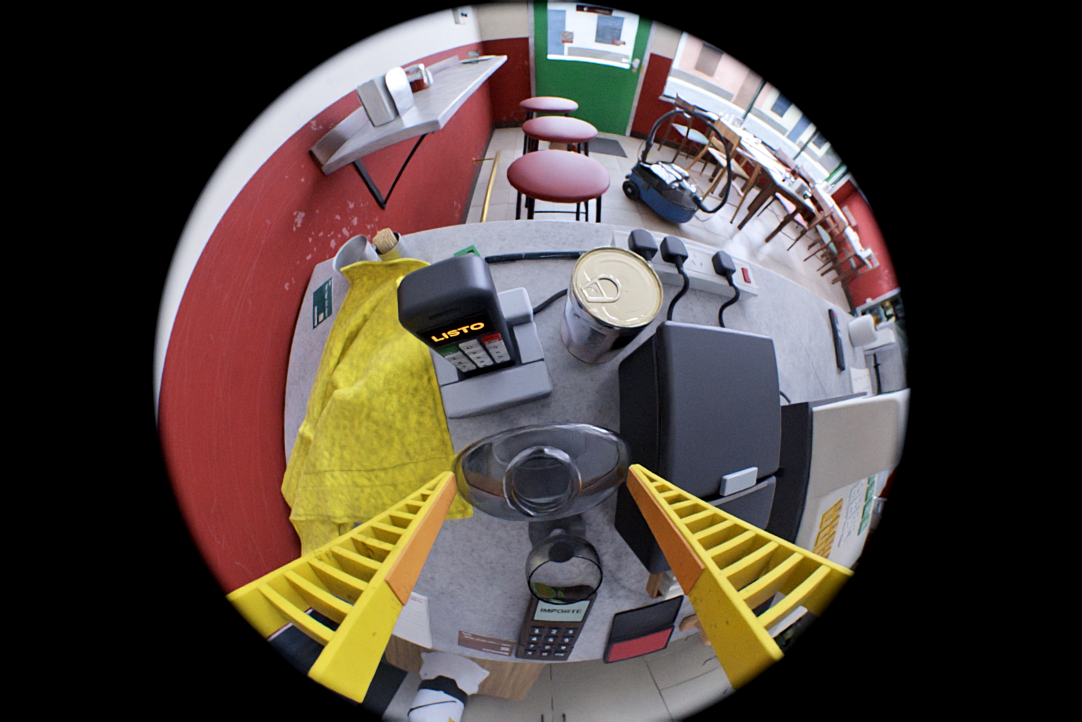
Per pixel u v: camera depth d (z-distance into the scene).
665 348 0.159
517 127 1.732
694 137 1.131
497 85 1.116
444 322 0.130
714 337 0.157
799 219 0.979
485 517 0.256
